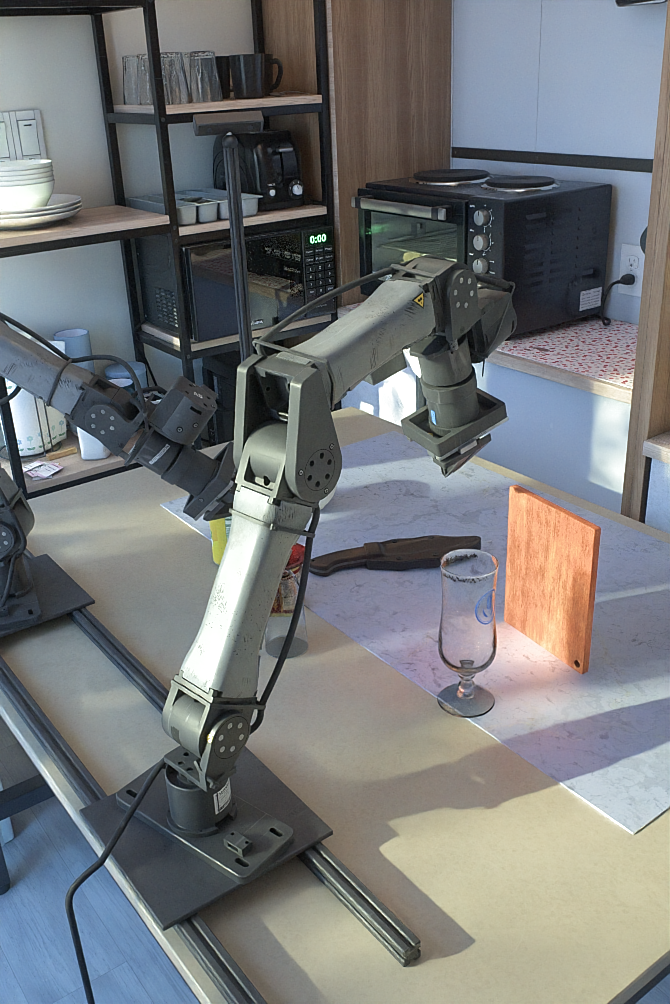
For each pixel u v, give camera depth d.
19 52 2.142
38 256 2.319
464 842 0.940
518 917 0.855
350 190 2.408
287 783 1.028
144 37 2.297
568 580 1.157
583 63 2.145
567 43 2.164
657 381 1.546
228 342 2.366
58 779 1.048
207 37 2.390
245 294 1.824
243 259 1.795
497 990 0.788
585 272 2.178
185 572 1.467
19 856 2.029
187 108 2.106
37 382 1.201
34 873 1.983
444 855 0.926
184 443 1.238
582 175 2.236
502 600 1.349
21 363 1.191
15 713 1.160
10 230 2.062
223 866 0.878
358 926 0.853
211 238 2.245
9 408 2.087
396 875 0.905
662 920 0.844
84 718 1.146
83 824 0.985
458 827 0.959
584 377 1.889
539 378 2.002
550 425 2.015
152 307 2.435
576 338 2.137
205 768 0.873
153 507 1.689
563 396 1.961
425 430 1.087
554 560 1.171
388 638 1.273
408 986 0.795
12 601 1.335
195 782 0.892
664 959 0.813
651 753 1.043
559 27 2.169
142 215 2.181
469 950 0.825
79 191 2.326
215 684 0.870
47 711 1.161
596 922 0.846
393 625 1.302
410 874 0.906
